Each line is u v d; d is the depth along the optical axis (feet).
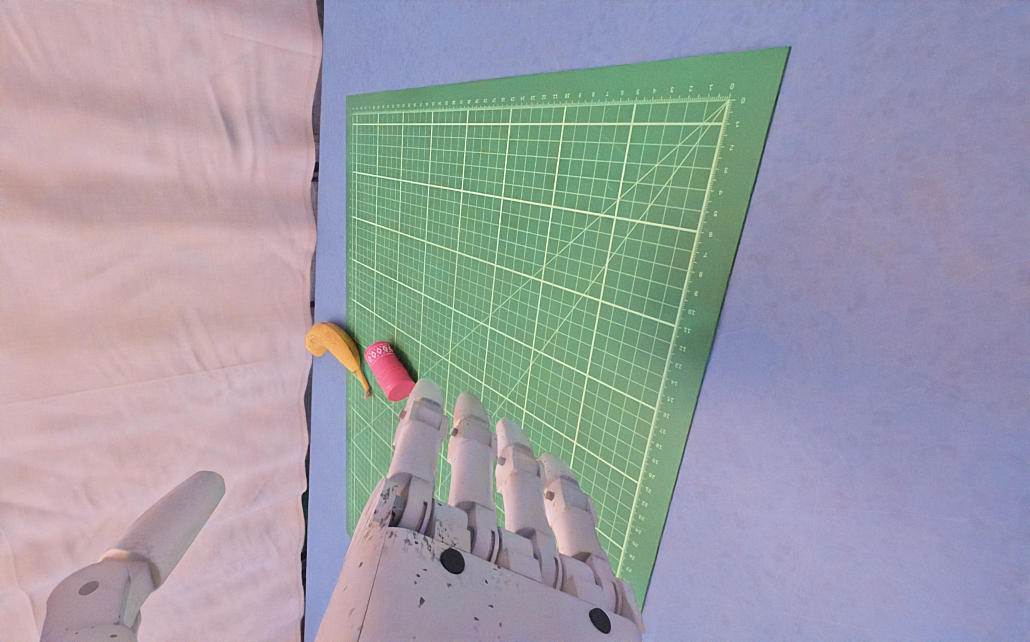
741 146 0.668
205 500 0.374
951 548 0.555
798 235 0.635
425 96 1.256
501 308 1.124
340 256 1.866
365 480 1.941
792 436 0.673
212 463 2.235
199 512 0.366
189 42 1.522
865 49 0.557
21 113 1.357
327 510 2.426
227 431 2.258
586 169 0.881
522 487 0.482
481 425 0.558
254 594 2.843
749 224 0.681
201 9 1.492
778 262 0.658
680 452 0.804
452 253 1.252
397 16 1.327
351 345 1.783
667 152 0.754
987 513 0.527
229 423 2.262
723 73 0.674
